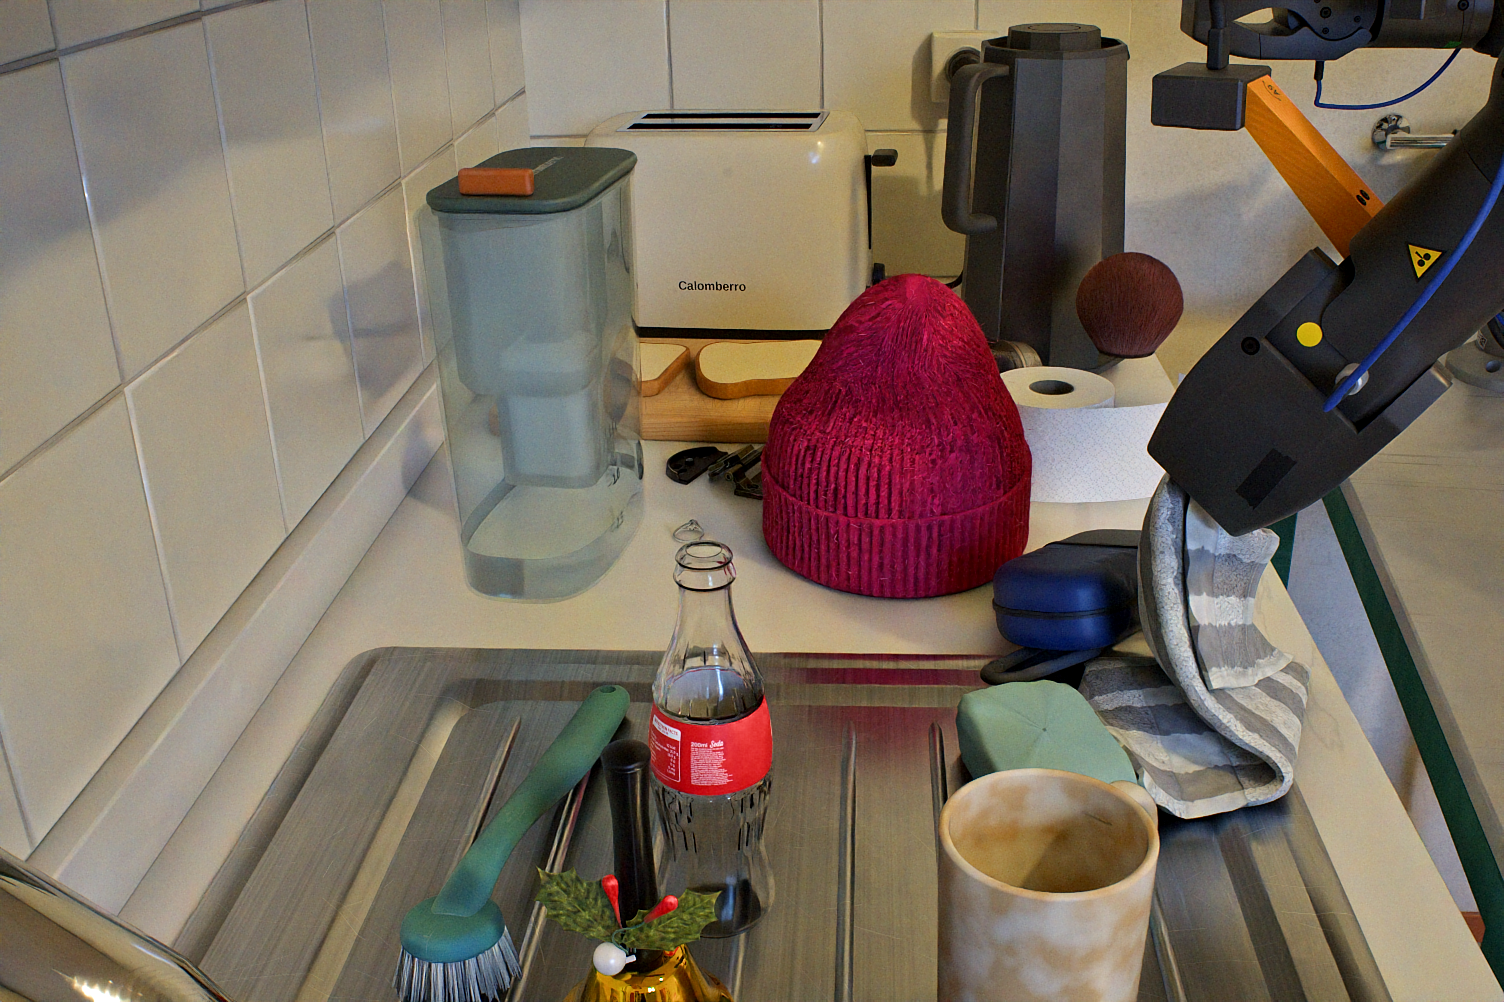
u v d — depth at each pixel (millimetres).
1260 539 710
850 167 1303
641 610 900
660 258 1340
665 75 1490
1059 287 1204
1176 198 1506
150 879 674
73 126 641
